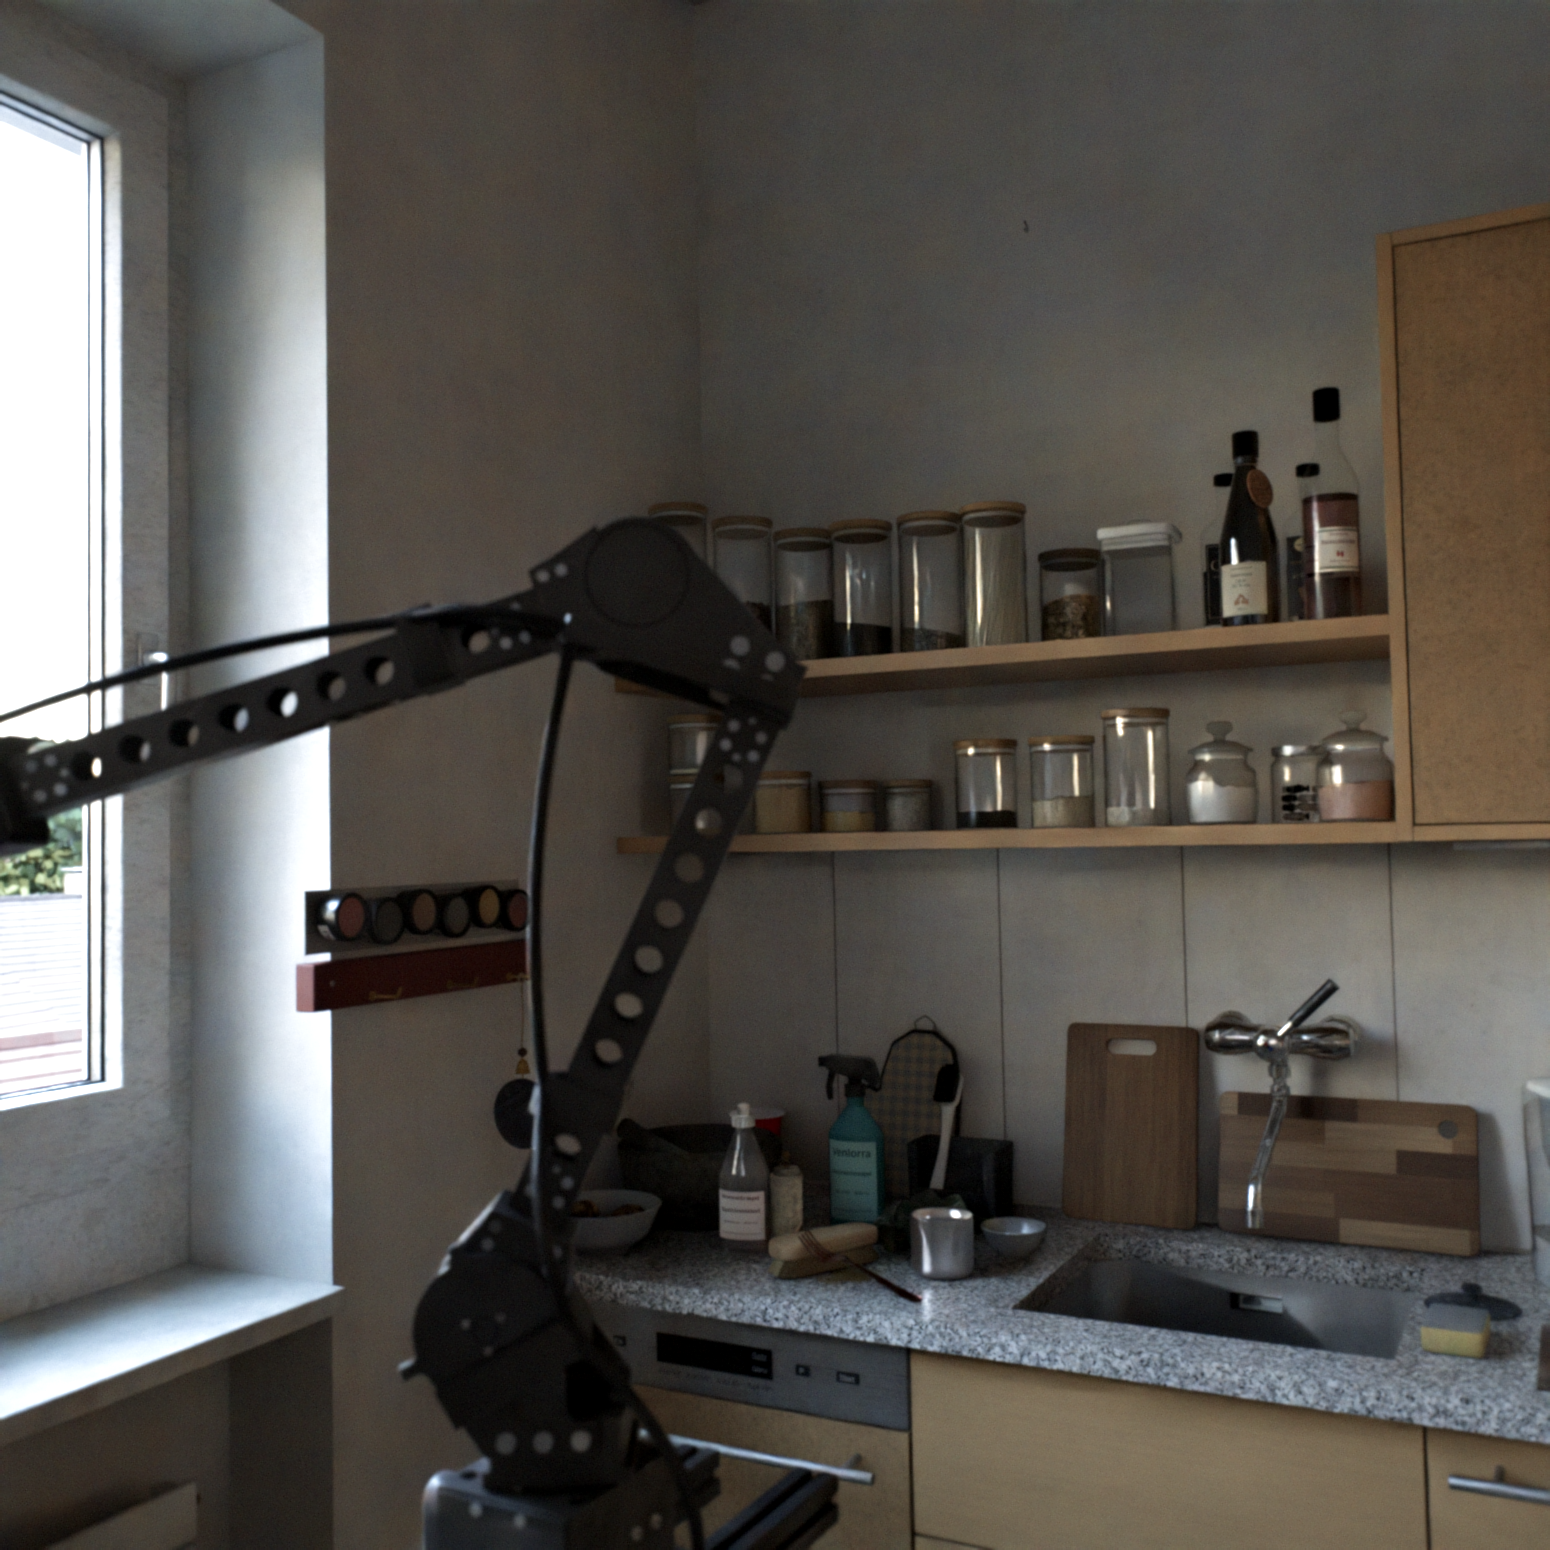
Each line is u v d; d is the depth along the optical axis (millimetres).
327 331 1956
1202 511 2368
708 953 2749
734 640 789
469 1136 2145
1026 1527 1837
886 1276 2068
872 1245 2226
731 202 2781
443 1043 2103
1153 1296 2232
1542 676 1827
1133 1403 1781
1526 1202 2124
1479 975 2160
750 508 2744
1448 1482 1624
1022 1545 1839
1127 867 2399
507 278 2296
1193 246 2386
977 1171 2405
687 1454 1003
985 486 2536
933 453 2581
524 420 2321
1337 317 2283
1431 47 2233
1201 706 2360
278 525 1982
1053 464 2482
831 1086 2357
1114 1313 2248
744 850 2387
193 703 807
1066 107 2489
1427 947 2193
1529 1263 2072
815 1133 2639
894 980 2578
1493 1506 1603
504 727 2249
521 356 2320
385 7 2077
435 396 2139
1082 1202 2347
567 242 2439
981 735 2527
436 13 2172
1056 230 2491
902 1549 1911
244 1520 1960
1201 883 2344
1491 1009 2152
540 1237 756
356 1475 1927
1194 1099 2304
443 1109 2098
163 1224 1981
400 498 2067
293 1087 1942
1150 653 2110
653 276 2668
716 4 2809
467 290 2211
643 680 874
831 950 2635
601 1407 836
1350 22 2286
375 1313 1967
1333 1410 1651
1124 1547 1782
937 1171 2397
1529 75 2171
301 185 1980
